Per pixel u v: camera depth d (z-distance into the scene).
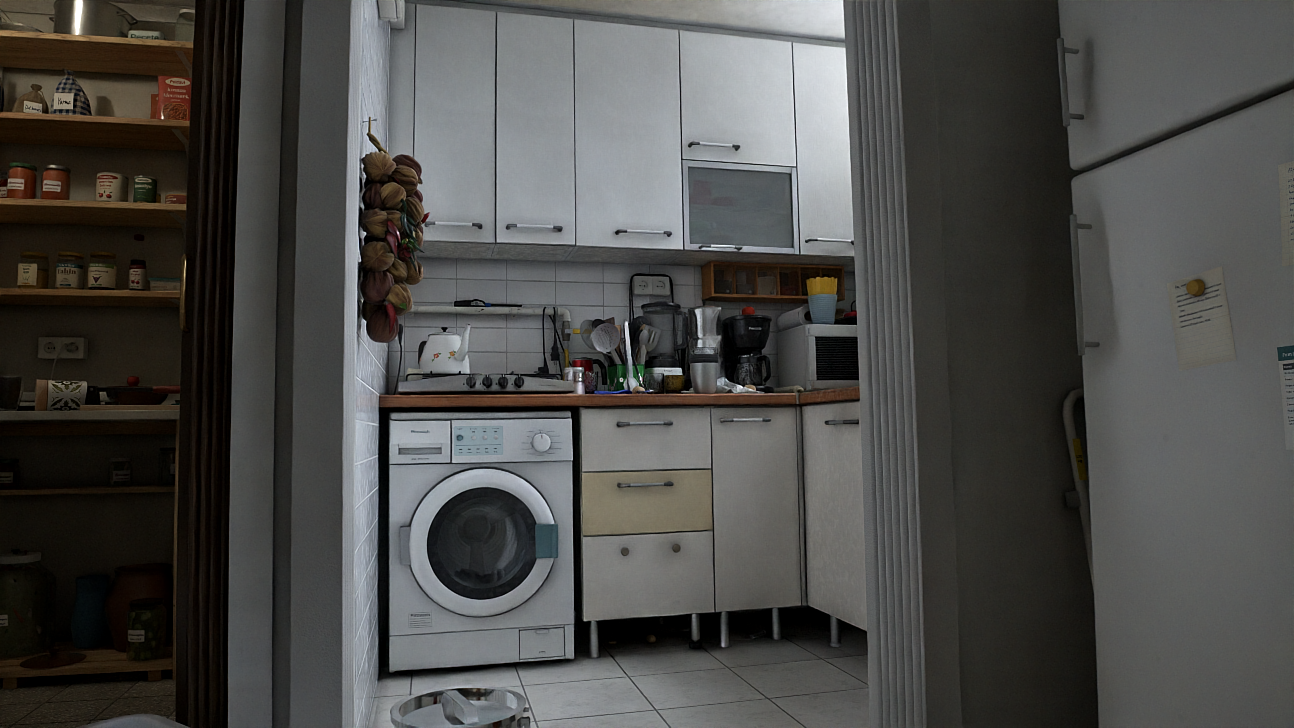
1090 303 1.536
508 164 3.128
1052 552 1.801
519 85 3.167
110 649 2.786
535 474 2.787
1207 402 1.295
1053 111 1.897
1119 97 1.466
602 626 3.320
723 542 2.929
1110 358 1.489
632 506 2.861
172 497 3.036
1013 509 1.785
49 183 2.807
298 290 1.399
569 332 3.367
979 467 1.773
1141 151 1.422
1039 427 1.818
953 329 1.785
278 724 1.405
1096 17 1.515
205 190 1.478
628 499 2.859
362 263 1.920
